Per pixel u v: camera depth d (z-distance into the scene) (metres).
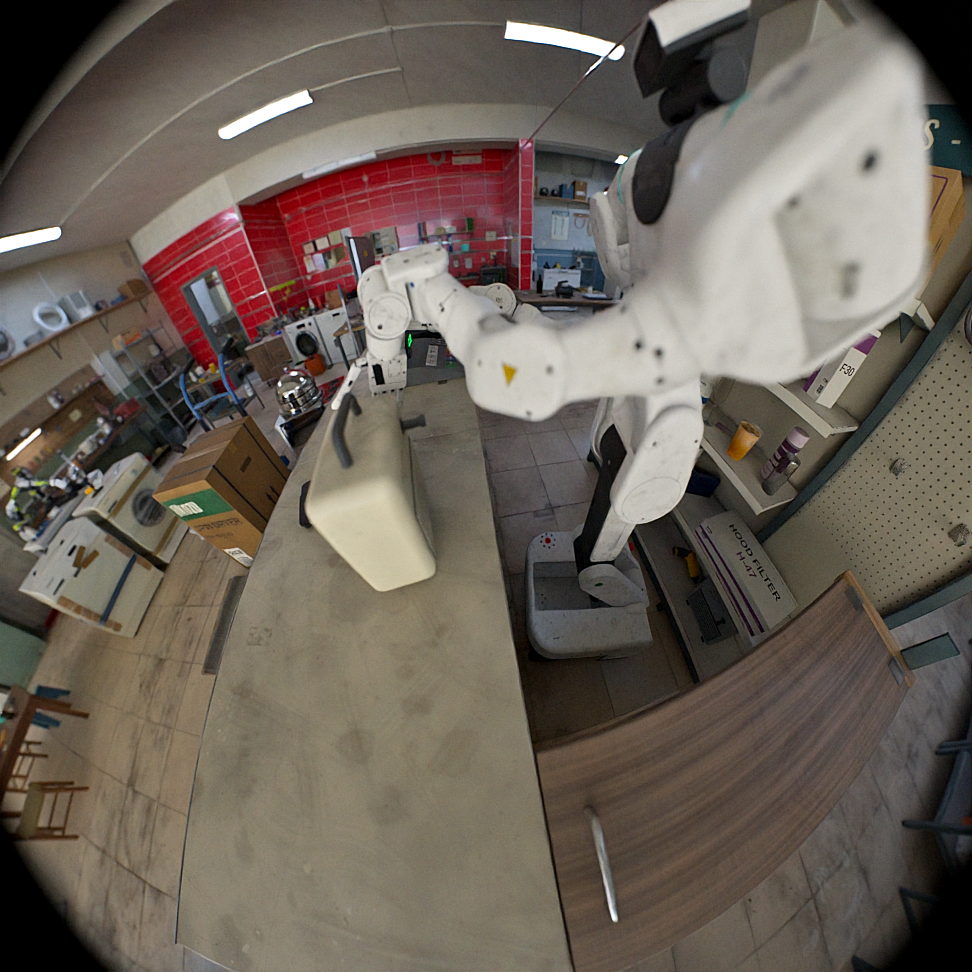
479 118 2.143
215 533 1.092
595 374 0.195
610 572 0.722
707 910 0.116
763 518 0.806
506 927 0.142
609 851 0.192
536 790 0.248
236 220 2.164
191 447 1.012
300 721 0.287
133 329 1.811
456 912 0.153
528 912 0.153
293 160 1.950
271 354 3.276
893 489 0.319
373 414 0.349
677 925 0.115
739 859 0.144
